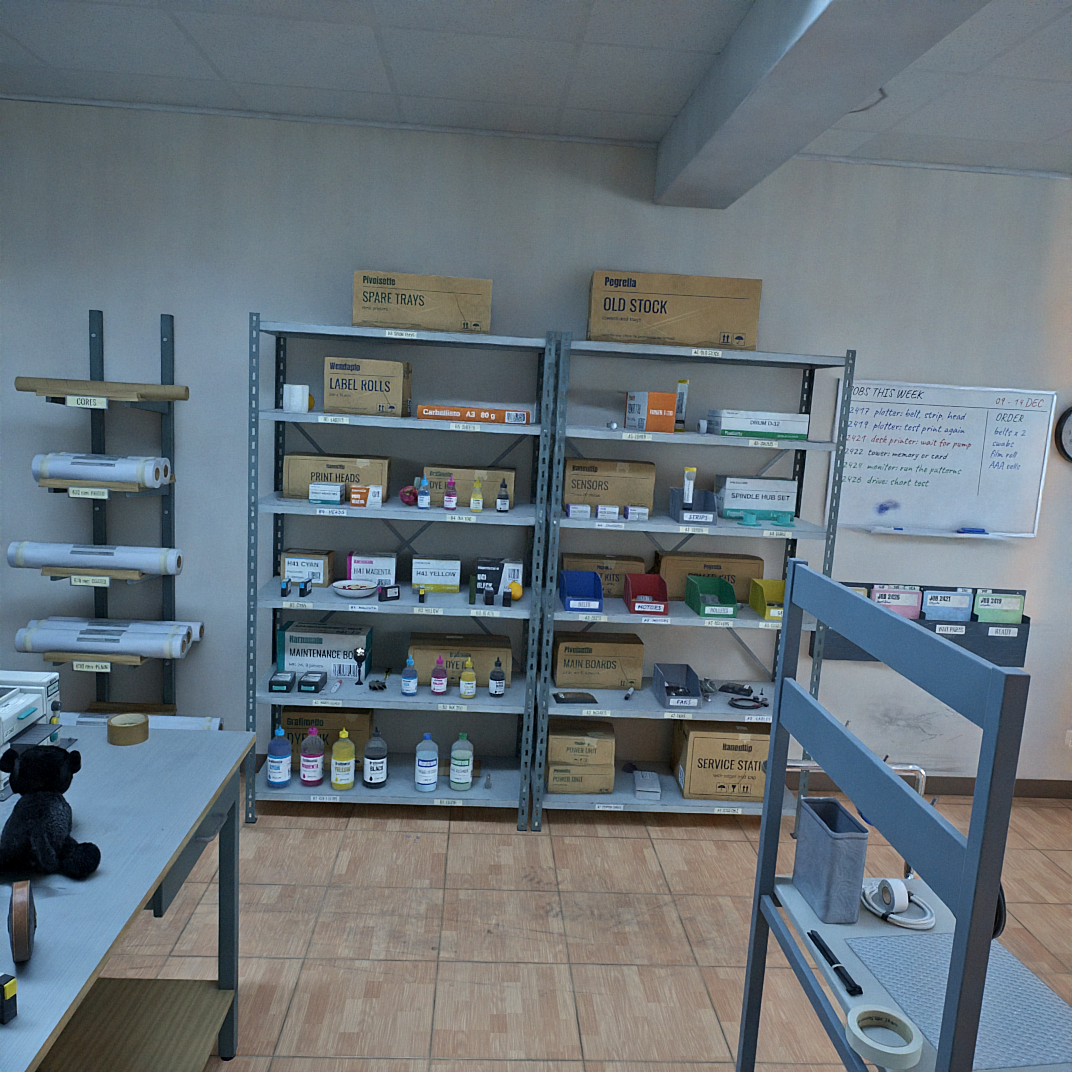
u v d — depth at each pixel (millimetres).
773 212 3652
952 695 1041
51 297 3559
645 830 3586
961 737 4061
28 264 3535
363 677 3629
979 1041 1276
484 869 3220
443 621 3851
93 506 3649
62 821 1539
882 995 1366
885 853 3511
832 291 3714
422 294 3217
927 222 3690
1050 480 3892
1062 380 3824
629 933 2881
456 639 3694
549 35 2590
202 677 3835
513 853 3345
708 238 3655
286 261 3584
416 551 3796
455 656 3600
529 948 2772
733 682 3890
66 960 1292
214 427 3672
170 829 1685
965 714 1012
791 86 2226
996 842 961
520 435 3742
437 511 3334
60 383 3245
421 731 3924
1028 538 3928
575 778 3570
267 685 3504
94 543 3673
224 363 3634
